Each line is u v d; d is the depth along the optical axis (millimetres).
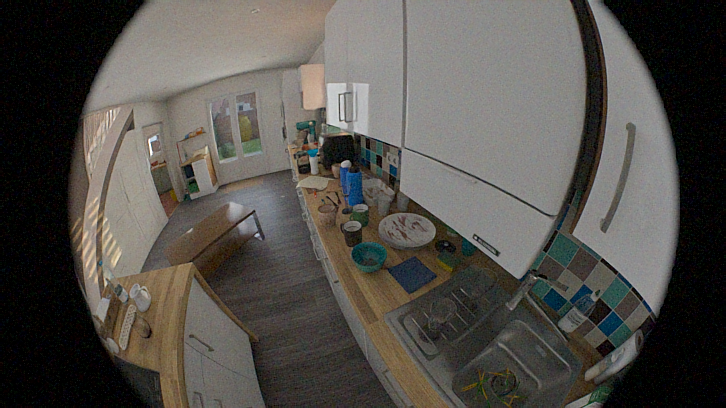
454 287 627
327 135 1607
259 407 482
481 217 352
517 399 259
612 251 115
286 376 852
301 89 2286
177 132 2602
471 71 272
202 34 754
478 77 265
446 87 340
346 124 994
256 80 3152
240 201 3045
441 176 434
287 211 2764
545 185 215
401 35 424
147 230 1584
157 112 1800
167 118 2266
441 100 366
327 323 1300
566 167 178
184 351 297
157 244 1725
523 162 244
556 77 139
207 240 1426
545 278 382
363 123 805
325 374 919
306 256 1964
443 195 443
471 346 412
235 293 1416
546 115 182
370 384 871
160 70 814
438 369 366
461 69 289
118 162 825
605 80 73
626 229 90
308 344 1118
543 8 81
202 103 2702
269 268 1765
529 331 402
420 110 435
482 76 257
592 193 153
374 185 1374
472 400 326
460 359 381
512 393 293
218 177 3658
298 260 1904
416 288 625
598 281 265
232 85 2915
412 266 722
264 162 4156
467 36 239
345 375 926
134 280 374
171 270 553
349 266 731
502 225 308
